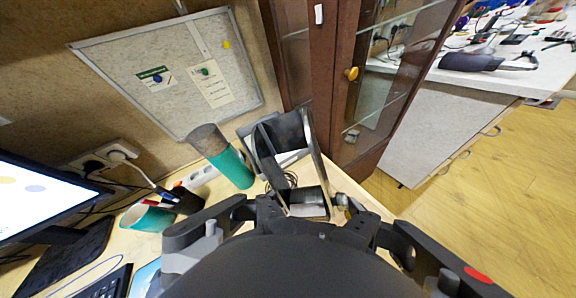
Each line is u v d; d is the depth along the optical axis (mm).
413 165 868
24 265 421
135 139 477
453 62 513
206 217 71
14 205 293
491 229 813
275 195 121
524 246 741
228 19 418
